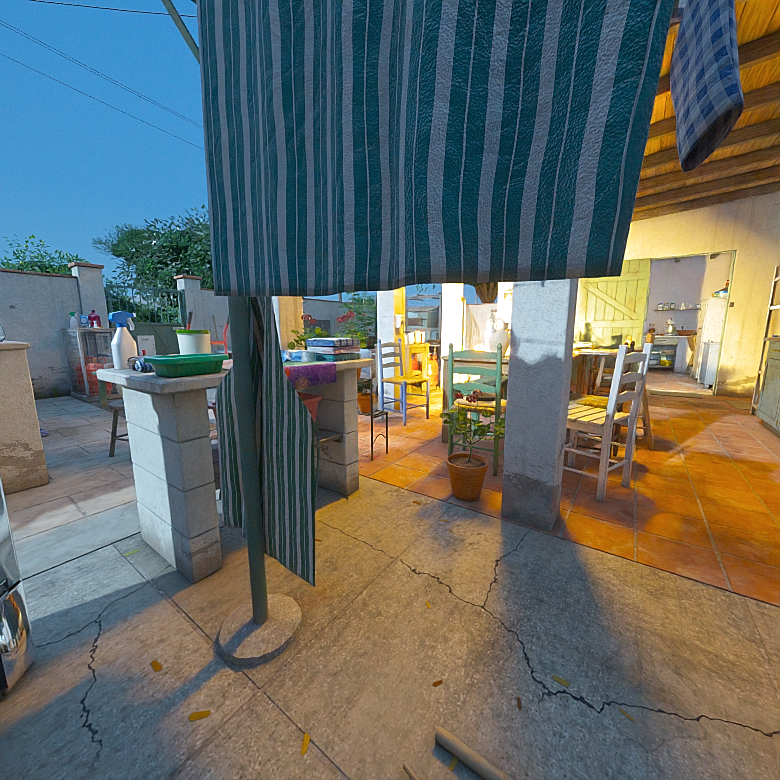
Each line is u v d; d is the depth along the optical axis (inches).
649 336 109.61
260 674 37.82
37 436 83.19
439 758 30.33
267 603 43.36
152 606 47.27
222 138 21.28
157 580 52.21
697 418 145.92
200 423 49.86
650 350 76.00
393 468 94.33
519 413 64.80
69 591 50.07
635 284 209.82
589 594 49.05
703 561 55.95
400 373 153.16
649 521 67.66
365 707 34.47
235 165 21.24
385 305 153.36
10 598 36.28
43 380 195.28
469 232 12.87
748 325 185.54
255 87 19.16
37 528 66.23
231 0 19.38
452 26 11.69
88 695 35.72
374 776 29.13
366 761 30.15
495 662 39.08
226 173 21.62
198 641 41.90
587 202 10.53
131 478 88.65
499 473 90.71
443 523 67.29
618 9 9.43
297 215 18.52
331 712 34.04
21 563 56.21
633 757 30.34
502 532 64.20
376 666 38.68
